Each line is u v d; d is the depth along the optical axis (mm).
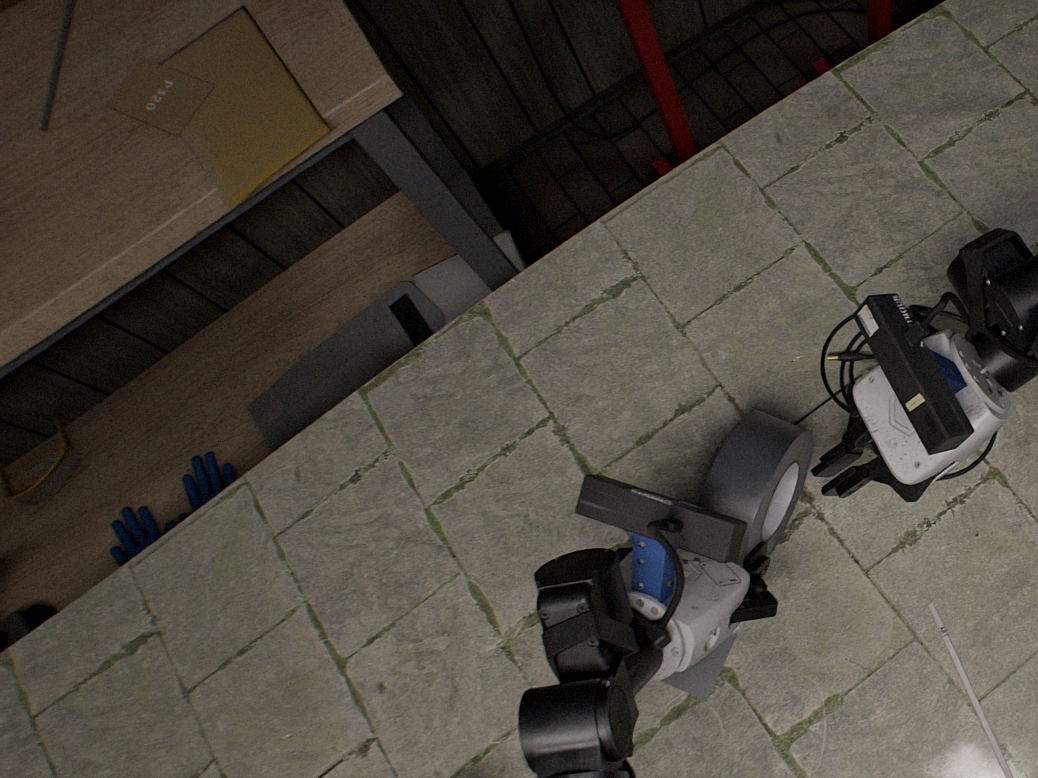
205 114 859
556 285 996
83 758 835
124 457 1517
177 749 839
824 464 800
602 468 932
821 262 1002
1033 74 1080
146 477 1506
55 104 870
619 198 1853
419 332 1569
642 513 657
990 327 733
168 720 848
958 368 737
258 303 1611
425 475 930
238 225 1534
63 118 864
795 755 846
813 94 1071
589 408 952
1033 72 1081
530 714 542
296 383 1544
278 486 926
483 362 969
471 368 967
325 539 908
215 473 1489
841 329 978
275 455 937
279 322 1598
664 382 960
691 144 1468
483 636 879
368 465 933
